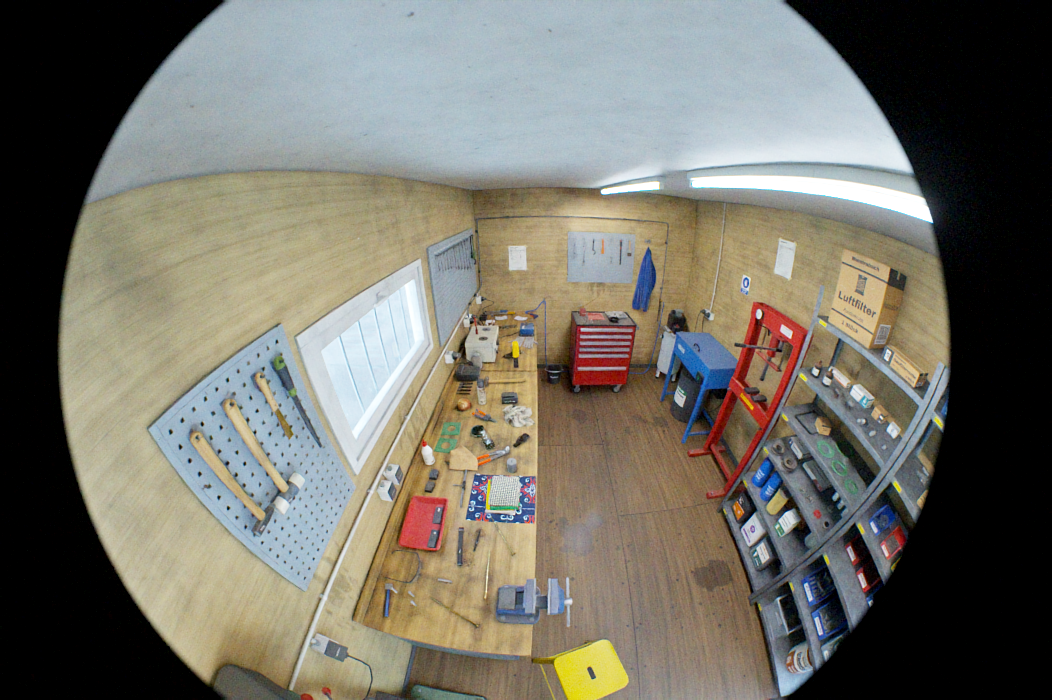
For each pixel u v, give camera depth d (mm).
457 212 2526
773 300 1803
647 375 3832
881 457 492
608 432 2941
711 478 2193
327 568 717
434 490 1437
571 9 143
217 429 424
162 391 299
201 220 362
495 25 177
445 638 756
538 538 1958
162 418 284
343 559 817
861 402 798
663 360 3542
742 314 2277
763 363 1967
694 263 3173
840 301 855
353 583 834
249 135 280
